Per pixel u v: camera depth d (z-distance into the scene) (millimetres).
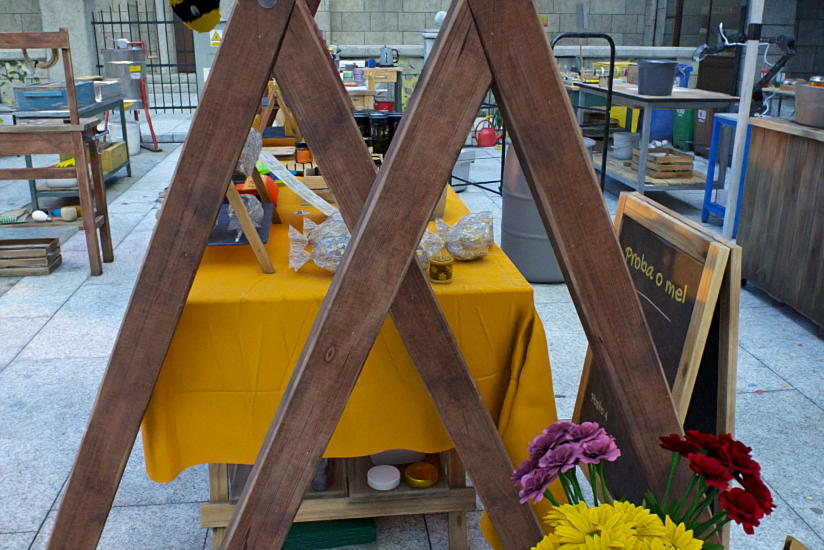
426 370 1464
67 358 3005
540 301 3654
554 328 3328
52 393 2711
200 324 1509
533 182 1151
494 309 1575
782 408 2624
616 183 6447
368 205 1141
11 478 2192
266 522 1278
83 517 1479
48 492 2128
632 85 6046
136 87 7804
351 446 1641
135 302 1349
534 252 3835
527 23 1061
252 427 1600
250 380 1562
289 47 1240
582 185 1150
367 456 1944
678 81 8516
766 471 2247
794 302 3368
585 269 1196
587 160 1138
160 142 8623
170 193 1294
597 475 1771
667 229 1524
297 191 1974
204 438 1599
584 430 1154
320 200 2105
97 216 4139
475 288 1569
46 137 3746
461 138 1104
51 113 5117
